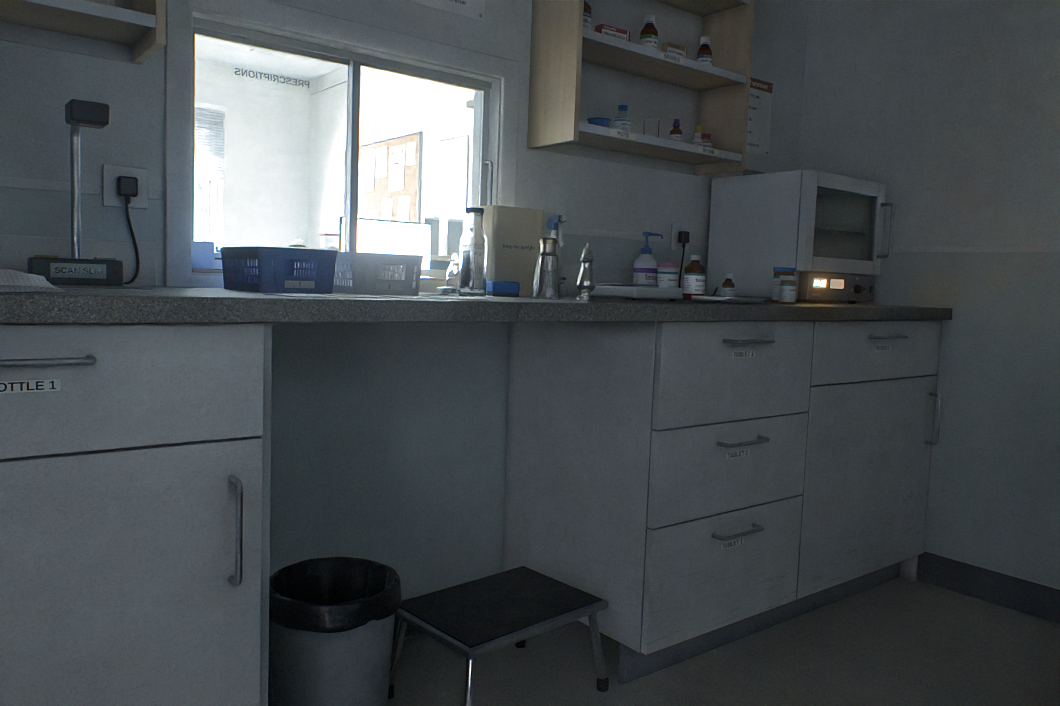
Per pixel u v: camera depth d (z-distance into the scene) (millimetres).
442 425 2179
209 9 1714
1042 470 2431
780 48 2937
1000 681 2031
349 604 1517
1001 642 2260
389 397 2072
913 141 2719
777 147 2976
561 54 2147
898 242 2767
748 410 2040
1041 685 2018
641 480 1877
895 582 2698
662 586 1895
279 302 1242
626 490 1917
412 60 2030
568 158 2369
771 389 2092
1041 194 2419
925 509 2676
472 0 2119
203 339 1206
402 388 2093
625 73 2469
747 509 2073
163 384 1177
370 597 1550
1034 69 2427
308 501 1960
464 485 2240
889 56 2778
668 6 2558
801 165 3056
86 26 1507
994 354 2531
